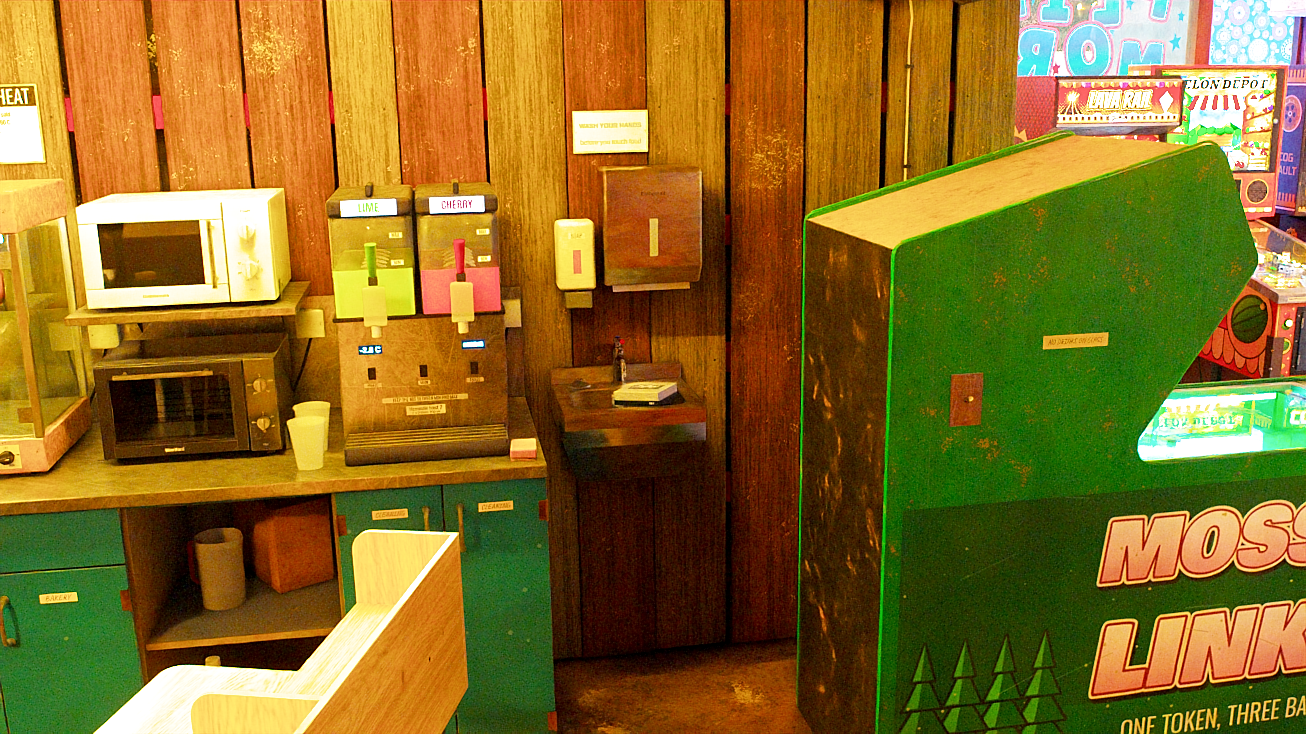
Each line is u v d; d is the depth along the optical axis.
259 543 3.251
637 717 3.480
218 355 3.005
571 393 3.489
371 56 3.284
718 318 3.646
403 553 2.146
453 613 2.108
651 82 3.445
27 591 2.788
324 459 2.999
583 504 3.704
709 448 3.738
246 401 2.997
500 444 2.994
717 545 3.820
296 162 3.312
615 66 3.416
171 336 3.349
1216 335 5.410
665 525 3.770
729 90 3.515
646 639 3.850
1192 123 5.813
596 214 3.504
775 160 3.566
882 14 3.525
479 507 2.948
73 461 3.009
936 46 3.578
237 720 1.577
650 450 3.355
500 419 3.136
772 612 3.912
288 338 3.412
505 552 2.989
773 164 3.568
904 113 3.607
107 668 2.867
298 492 2.835
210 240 2.907
